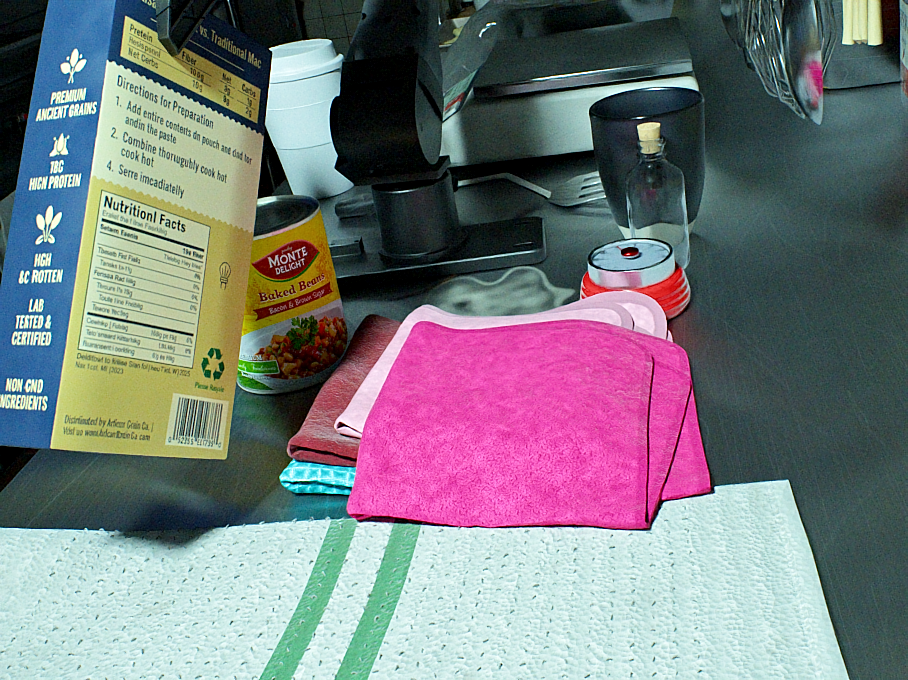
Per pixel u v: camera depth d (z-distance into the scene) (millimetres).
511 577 440
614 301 644
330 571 462
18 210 450
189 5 479
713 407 551
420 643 412
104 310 437
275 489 542
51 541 501
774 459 499
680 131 719
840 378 558
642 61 959
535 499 474
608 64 969
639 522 451
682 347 617
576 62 999
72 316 424
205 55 497
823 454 497
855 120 977
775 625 390
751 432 524
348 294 773
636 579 427
